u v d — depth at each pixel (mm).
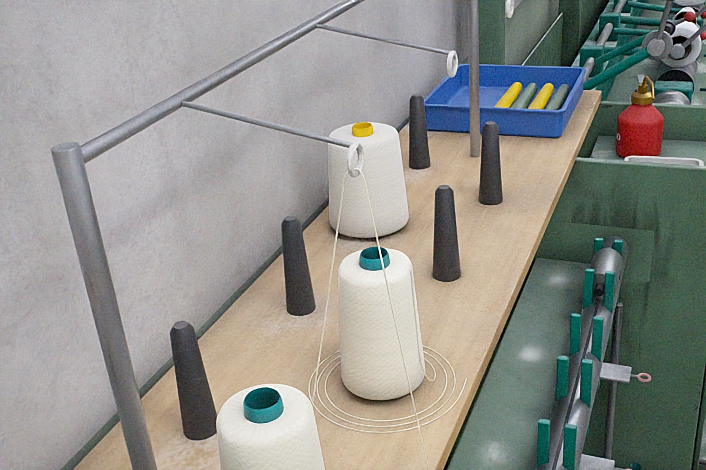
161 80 824
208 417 761
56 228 708
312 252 1081
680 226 1321
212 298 958
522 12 2372
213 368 866
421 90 1591
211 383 843
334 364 855
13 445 688
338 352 874
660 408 1482
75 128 717
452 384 810
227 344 904
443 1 1662
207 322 953
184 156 875
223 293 979
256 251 1044
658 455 1528
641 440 1528
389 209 1078
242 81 969
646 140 1460
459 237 1086
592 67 2010
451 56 694
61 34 690
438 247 973
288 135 1093
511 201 1172
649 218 1334
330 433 759
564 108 1356
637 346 1445
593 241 1389
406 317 757
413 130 1280
